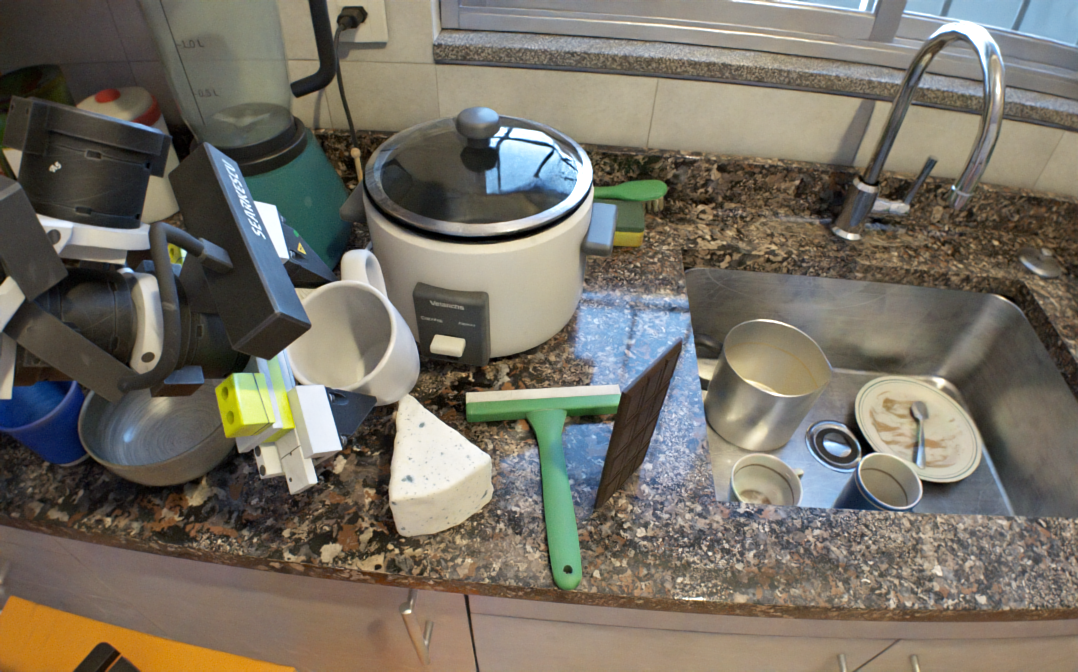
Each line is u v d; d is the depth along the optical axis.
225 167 0.319
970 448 0.819
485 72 0.806
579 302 0.734
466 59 0.790
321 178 0.713
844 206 0.829
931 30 0.784
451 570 0.500
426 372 0.649
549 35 0.806
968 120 0.785
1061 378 0.716
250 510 0.530
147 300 0.294
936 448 0.834
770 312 0.880
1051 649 0.655
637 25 0.789
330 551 0.508
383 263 0.604
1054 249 0.858
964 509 0.771
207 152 0.312
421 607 0.645
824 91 0.789
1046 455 0.724
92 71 0.831
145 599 0.741
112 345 0.280
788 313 0.878
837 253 0.821
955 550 0.519
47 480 0.538
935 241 0.853
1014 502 0.768
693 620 0.613
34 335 0.241
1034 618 0.493
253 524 0.521
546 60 0.783
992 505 0.775
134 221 0.276
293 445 0.351
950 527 0.535
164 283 0.247
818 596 0.491
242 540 0.510
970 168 0.566
